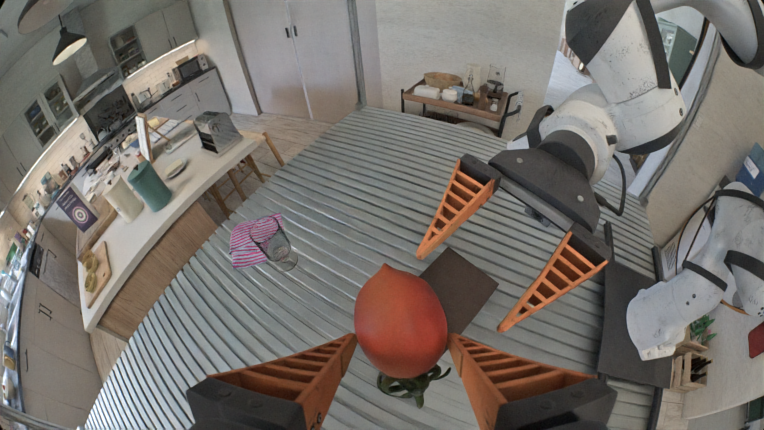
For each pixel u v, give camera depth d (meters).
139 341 0.380
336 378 0.094
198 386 0.052
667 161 0.425
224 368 0.373
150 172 0.528
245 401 0.052
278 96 2.704
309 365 0.089
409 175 0.707
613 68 0.134
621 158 2.065
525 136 0.240
